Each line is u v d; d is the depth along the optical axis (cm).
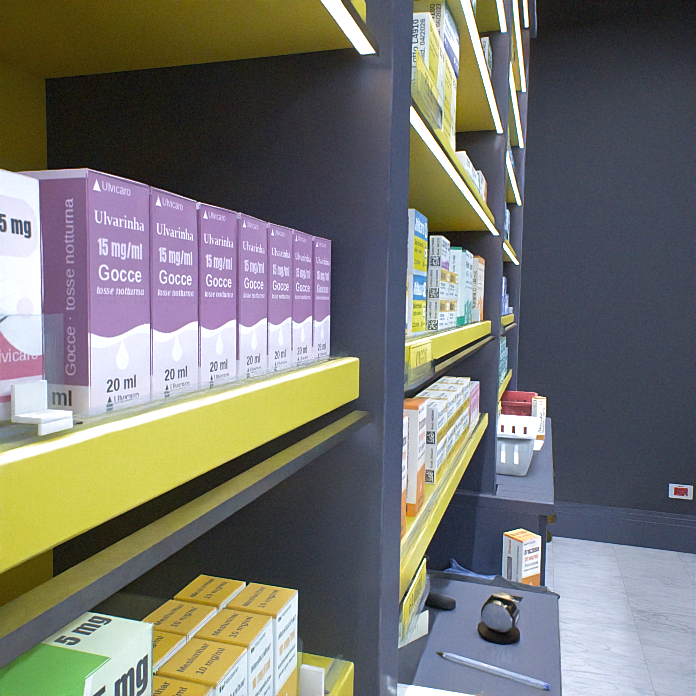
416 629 89.0
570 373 370.7
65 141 52.8
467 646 87.5
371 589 47.2
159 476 22.5
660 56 347.3
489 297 155.8
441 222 140.7
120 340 23.0
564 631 268.1
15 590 52.0
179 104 49.5
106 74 51.3
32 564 53.6
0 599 50.6
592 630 269.5
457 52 97.0
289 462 30.4
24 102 51.0
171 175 50.1
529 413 228.1
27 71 51.2
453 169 78.9
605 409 366.2
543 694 77.2
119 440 20.3
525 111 258.5
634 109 352.5
